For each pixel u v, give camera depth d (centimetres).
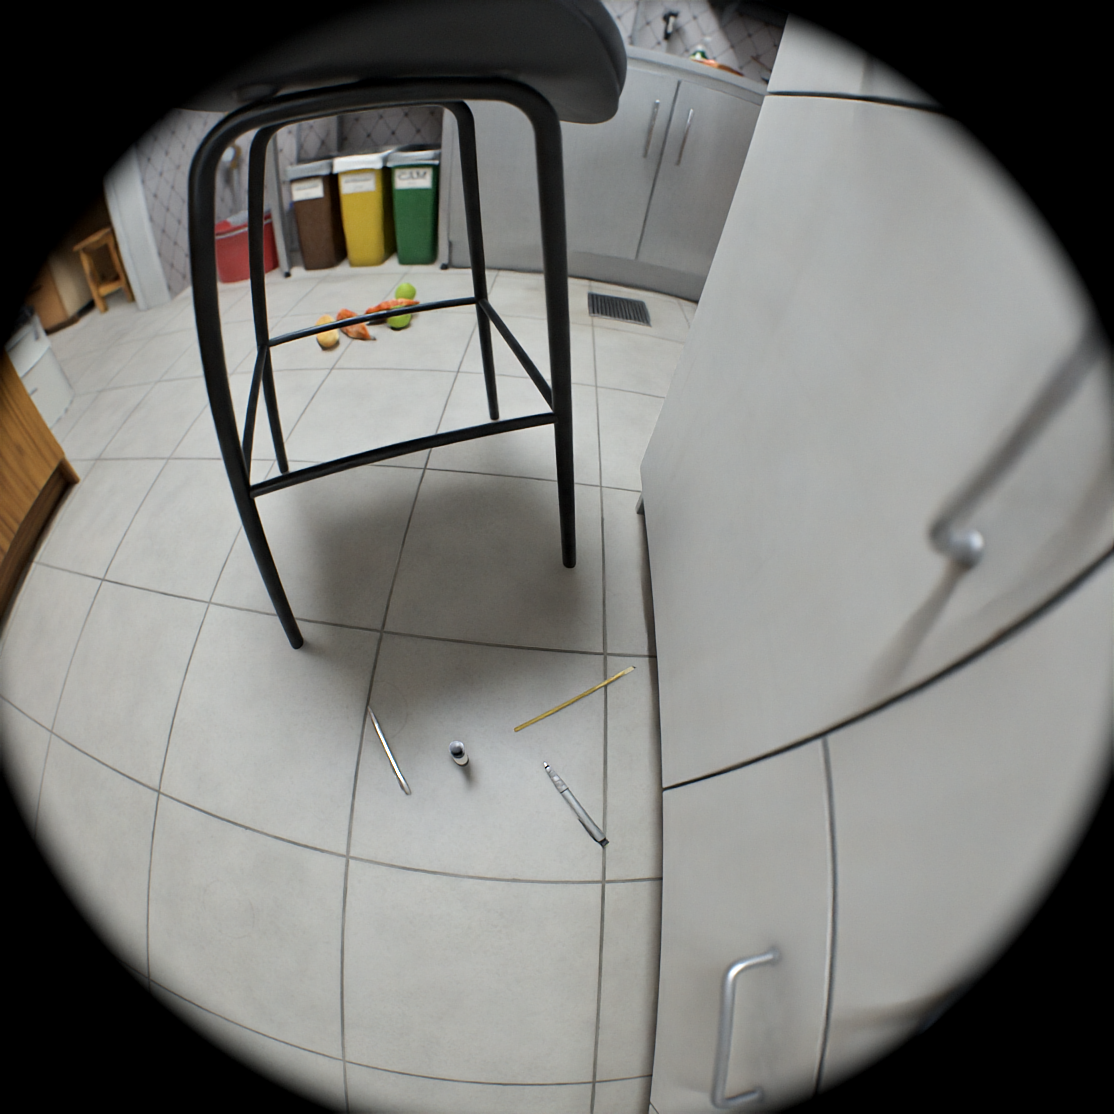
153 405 84.3
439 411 90.4
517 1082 28.7
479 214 49.9
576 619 68.3
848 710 20.4
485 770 54.3
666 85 75.2
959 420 13.8
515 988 37.8
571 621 68.0
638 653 66.5
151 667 51.4
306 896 40.1
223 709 51.4
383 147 116.5
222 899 36.1
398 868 45.1
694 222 115.4
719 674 37.6
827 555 24.4
